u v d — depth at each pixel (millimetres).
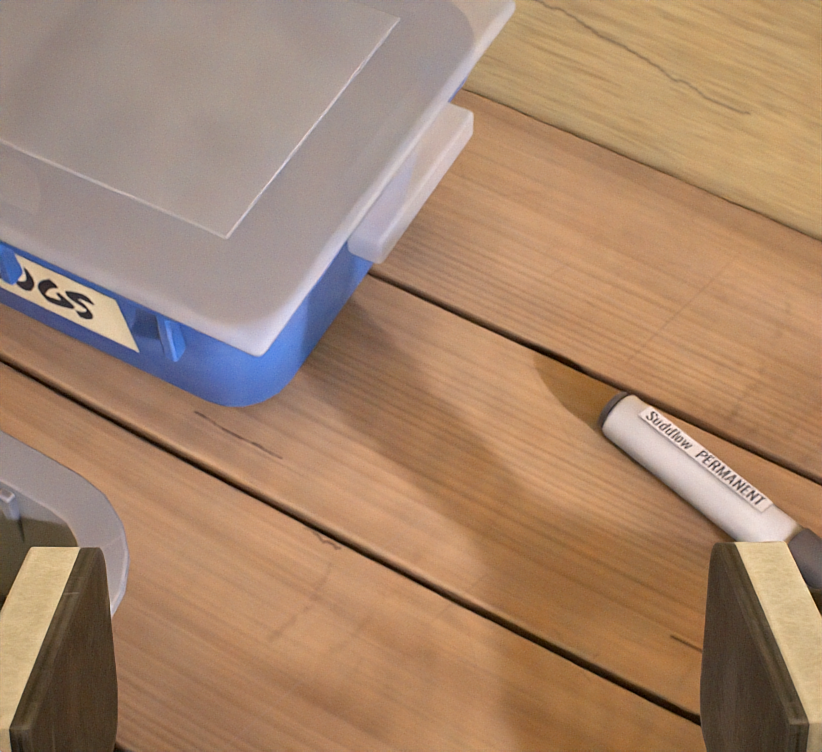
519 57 717
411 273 683
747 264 683
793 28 619
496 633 589
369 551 612
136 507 620
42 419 644
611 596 597
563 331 665
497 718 570
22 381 654
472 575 602
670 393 647
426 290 678
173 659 584
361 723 570
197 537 613
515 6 694
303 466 630
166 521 617
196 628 591
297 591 600
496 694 575
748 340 661
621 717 569
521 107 741
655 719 568
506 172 713
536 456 631
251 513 618
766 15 622
